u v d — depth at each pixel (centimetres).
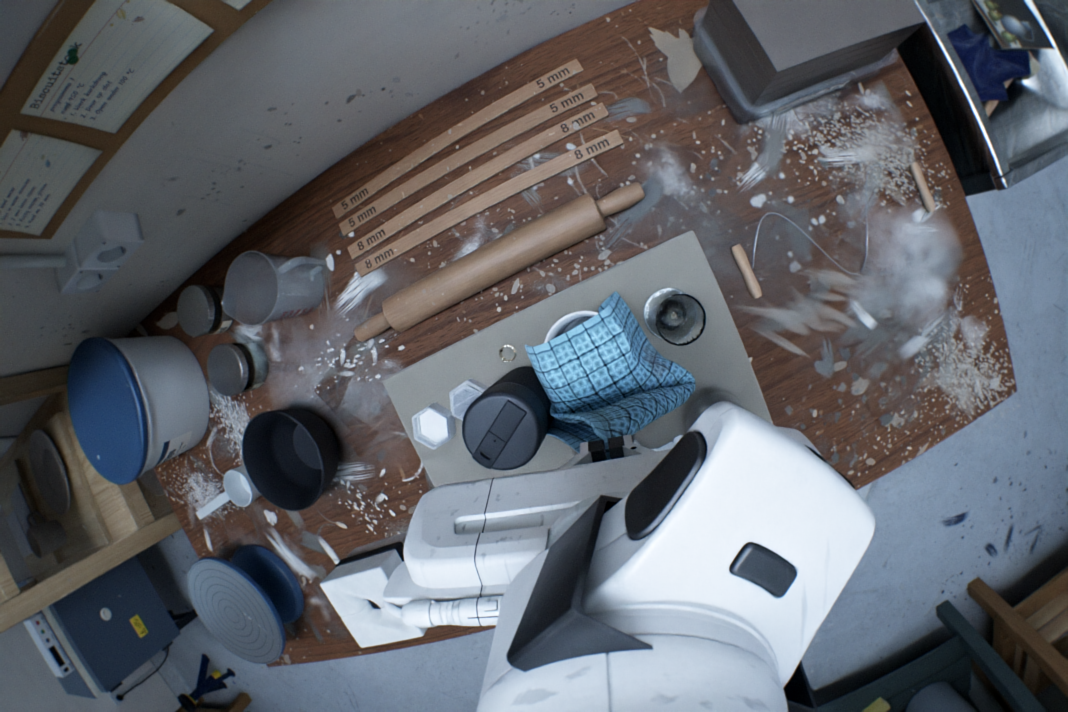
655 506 12.1
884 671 138.5
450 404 61.2
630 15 55.8
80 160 31.7
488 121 60.4
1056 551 119.4
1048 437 117.3
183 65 31.0
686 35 55.0
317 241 66.9
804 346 57.8
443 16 45.2
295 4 33.2
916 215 52.6
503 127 60.1
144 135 36.7
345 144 62.6
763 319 58.3
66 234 40.7
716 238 58.1
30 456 74.1
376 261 64.8
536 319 60.1
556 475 23.9
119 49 24.6
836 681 142.3
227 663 193.1
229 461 75.1
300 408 70.8
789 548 11.0
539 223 56.9
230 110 41.9
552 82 58.3
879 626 137.1
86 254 42.1
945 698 105.7
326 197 65.8
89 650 116.3
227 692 198.2
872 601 136.6
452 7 44.2
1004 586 125.7
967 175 54.0
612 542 12.3
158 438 61.9
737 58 45.5
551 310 59.6
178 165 44.8
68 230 40.4
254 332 70.7
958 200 50.9
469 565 18.5
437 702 171.0
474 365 62.1
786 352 58.3
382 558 62.0
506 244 57.7
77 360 59.4
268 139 51.1
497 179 61.6
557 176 60.3
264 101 43.9
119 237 43.9
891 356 55.7
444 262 64.1
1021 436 119.9
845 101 52.4
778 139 54.9
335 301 67.5
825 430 58.5
